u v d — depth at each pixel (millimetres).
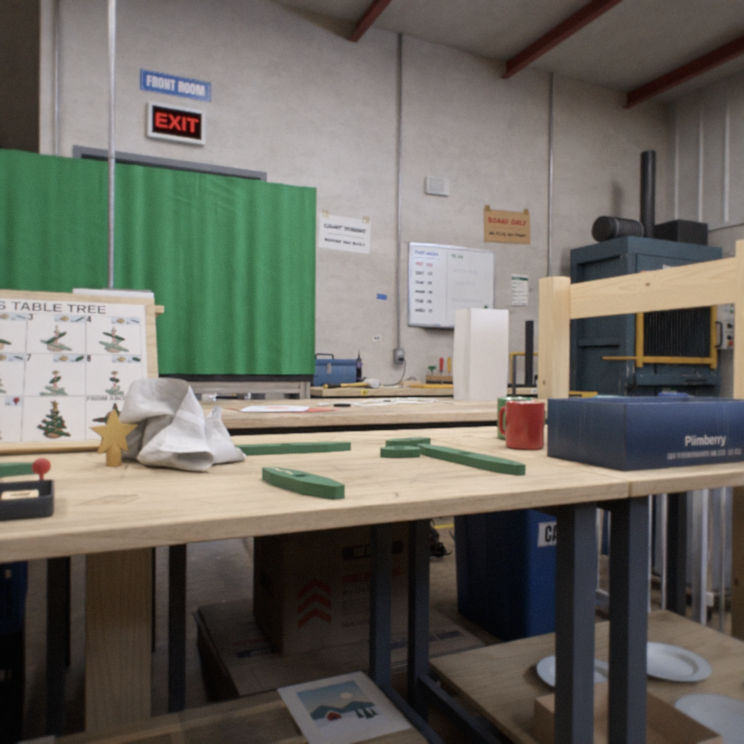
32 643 2074
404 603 1880
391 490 798
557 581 915
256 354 2230
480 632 2193
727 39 4340
